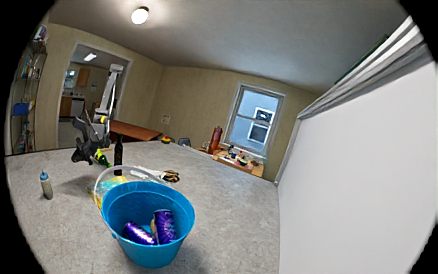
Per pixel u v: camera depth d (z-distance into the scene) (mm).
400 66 64
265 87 2386
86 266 102
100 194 373
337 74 1178
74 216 208
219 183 902
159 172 723
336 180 280
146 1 670
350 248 118
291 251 325
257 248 417
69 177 328
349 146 262
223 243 414
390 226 61
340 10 369
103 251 186
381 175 123
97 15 604
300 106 2224
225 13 893
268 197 881
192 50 1915
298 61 1360
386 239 55
